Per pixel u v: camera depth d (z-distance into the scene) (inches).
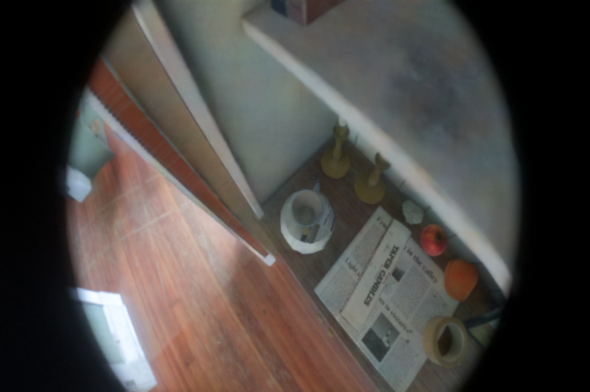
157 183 63.88
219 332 48.41
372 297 18.85
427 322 18.48
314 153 25.69
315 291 20.51
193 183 16.51
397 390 16.92
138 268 55.18
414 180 6.36
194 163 16.72
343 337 18.95
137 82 10.08
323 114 21.35
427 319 18.64
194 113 9.92
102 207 63.13
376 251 20.15
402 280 20.07
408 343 18.15
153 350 47.71
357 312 18.54
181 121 13.61
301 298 49.57
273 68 12.99
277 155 19.74
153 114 11.85
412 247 21.00
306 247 21.27
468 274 16.93
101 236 59.57
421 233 20.44
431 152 6.13
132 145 11.48
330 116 22.75
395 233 20.55
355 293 19.08
